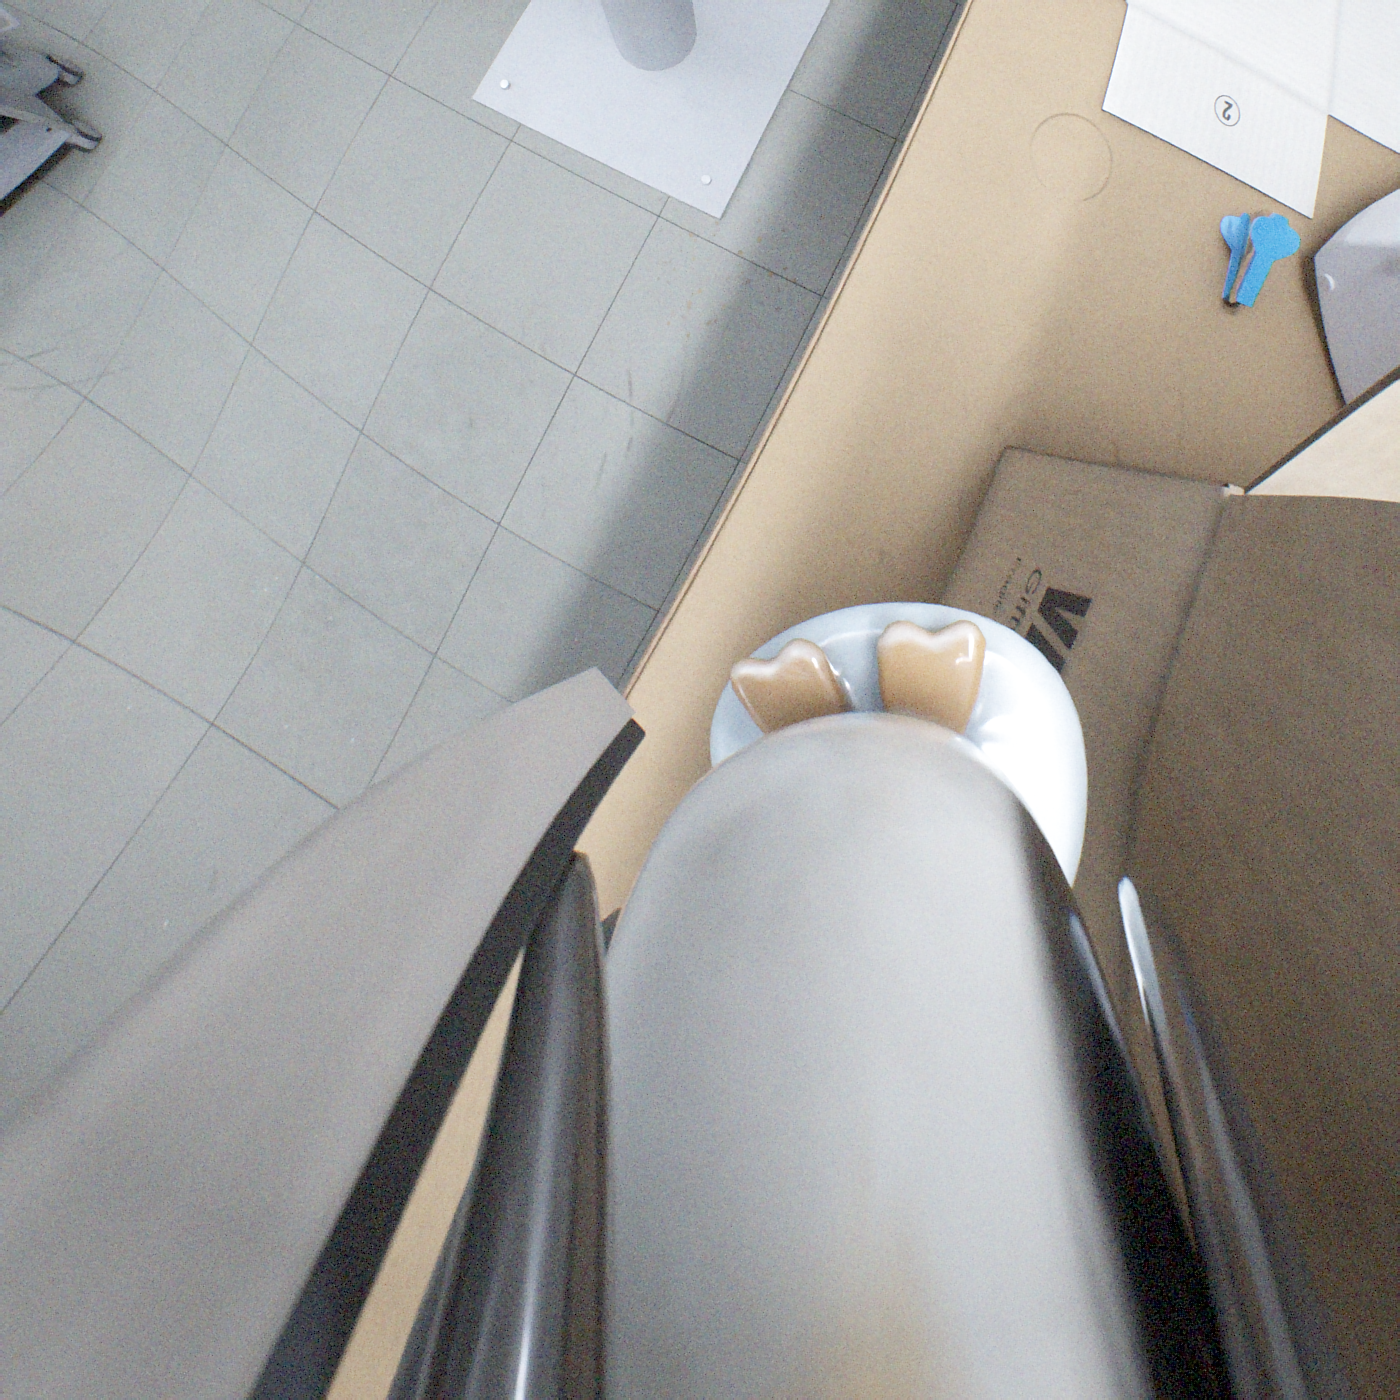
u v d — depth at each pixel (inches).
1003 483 14.50
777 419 15.89
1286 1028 3.73
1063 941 2.16
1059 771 3.64
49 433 46.74
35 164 49.04
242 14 57.07
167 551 44.46
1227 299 16.37
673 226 52.16
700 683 14.05
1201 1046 1.99
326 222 51.93
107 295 49.82
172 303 49.77
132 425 46.95
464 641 43.59
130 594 43.68
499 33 56.17
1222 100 17.78
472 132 53.96
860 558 14.92
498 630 43.96
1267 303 16.40
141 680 42.31
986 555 13.40
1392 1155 3.15
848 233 52.10
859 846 2.09
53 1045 38.54
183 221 51.73
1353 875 3.24
